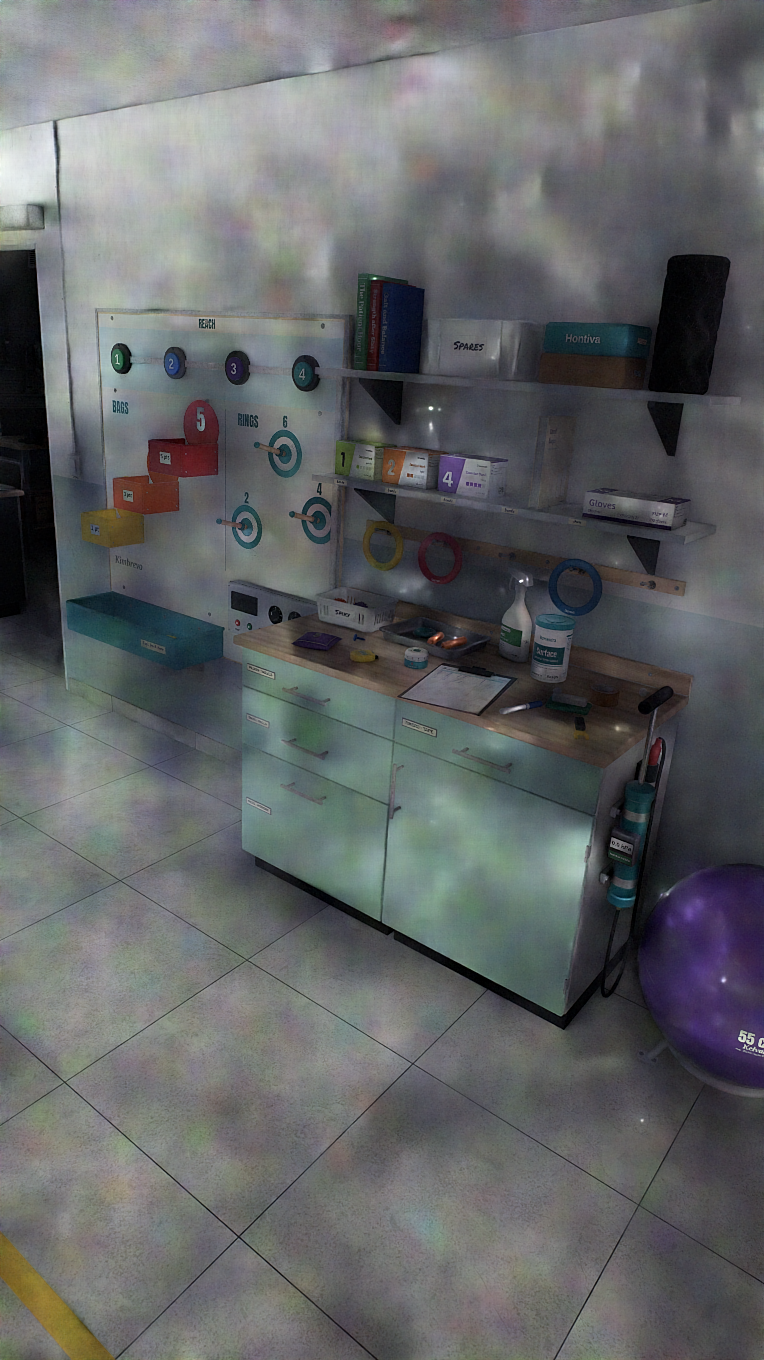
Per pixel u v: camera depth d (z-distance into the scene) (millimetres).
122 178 3277
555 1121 2046
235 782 3554
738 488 2189
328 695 2496
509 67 2291
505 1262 1716
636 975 2561
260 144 2846
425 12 2141
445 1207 1821
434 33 2274
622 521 2185
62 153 3451
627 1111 2086
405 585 2910
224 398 3163
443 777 2305
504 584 2674
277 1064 2159
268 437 3076
